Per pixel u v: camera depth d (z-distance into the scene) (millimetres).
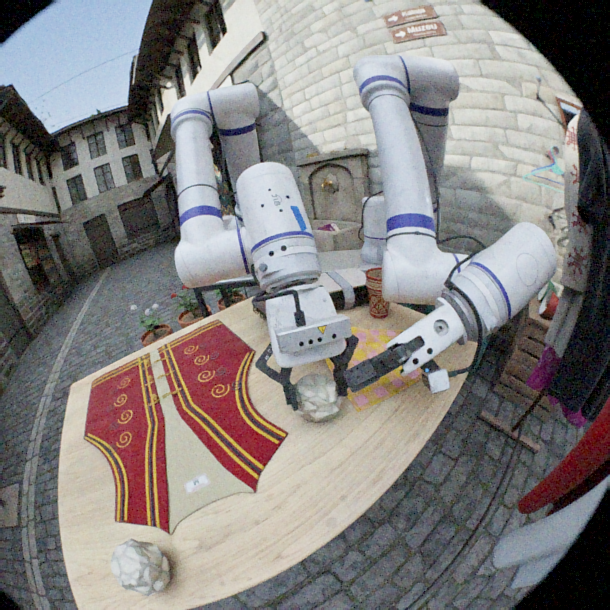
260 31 1081
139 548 143
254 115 543
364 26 558
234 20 1122
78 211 6646
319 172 1769
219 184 3518
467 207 941
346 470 255
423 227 311
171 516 223
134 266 6247
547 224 498
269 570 154
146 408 411
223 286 1071
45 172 4837
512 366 721
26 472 794
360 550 509
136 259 7511
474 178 804
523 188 550
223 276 438
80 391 489
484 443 664
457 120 668
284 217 285
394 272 339
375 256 890
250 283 1031
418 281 322
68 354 2254
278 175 292
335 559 502
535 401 473
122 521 206
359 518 627
